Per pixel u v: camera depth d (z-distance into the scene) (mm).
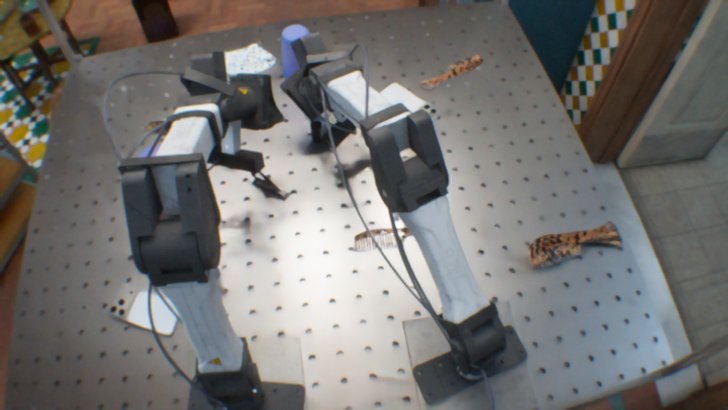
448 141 1097
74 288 911
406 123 679
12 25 1899
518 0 1542
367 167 1061
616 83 1553
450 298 700
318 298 905
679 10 1284
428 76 1207
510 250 952
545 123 1126
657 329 854
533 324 871
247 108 825
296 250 957
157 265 526
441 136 1105
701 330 1572
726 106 1679
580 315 877
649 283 1682
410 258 946
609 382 806
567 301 893
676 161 1983
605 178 1934
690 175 1942
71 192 1035
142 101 1179
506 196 1019
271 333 869
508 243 961
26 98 2109
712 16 1250
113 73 1240
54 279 921
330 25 1318
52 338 853
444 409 784
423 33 1297
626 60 1467
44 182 1052
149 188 519
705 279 1679
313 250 957
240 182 1043
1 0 2009
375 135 644
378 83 1195
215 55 745
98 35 2479
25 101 2116
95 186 1043
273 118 921
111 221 994
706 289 1657
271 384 799
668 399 1449
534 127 1119
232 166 853
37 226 988
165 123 637
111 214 1004
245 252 956
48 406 782
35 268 933
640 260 1733
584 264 933
